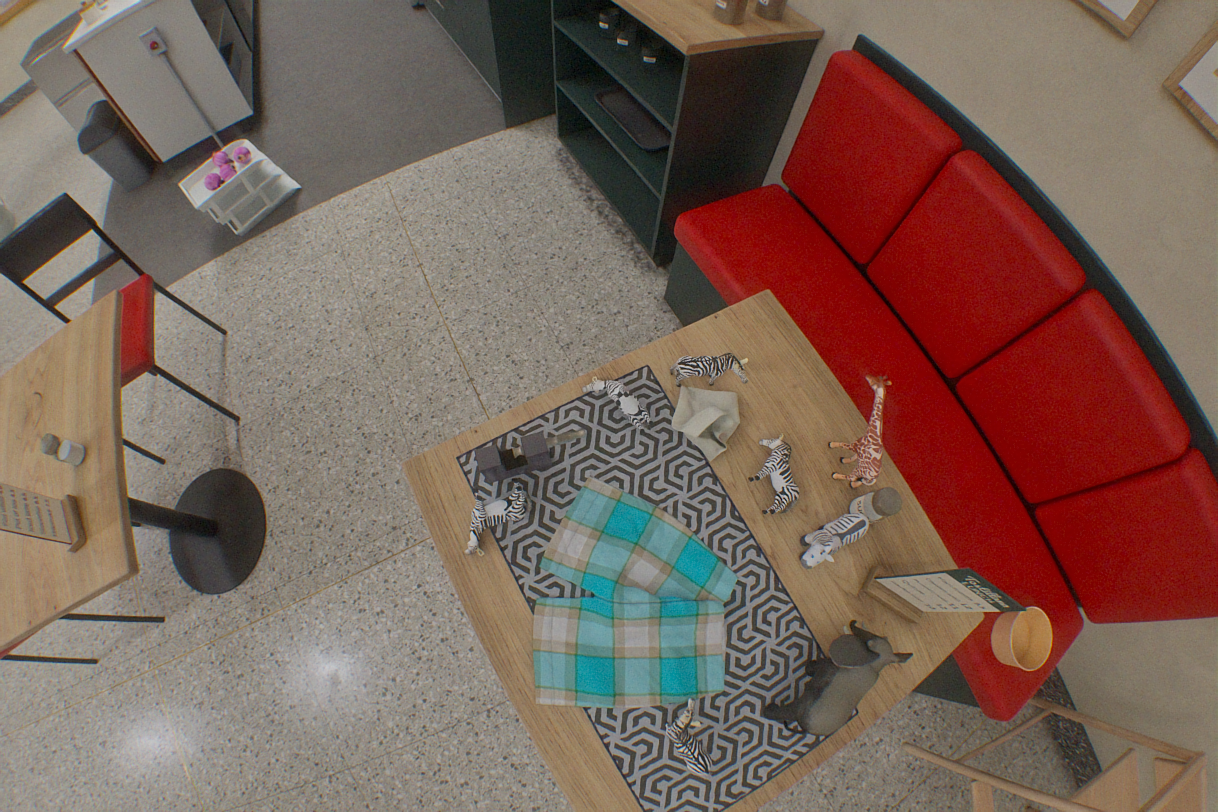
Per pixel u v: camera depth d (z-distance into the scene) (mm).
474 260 1722
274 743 1057
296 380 1506
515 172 1913
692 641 599
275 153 1971
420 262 1712
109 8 1187
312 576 1265
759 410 737
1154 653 738
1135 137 506
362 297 1644
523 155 1958
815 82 1123
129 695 1032
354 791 1031
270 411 1457
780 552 654
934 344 1076
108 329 742
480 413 1494
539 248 1754
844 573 644
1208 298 491
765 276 1186
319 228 1772
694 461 700
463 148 1971
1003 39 633
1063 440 812
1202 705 594
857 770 1111
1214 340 501
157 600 1173
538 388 1536
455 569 625
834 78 951
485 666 1209
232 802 958
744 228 1246
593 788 521
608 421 718
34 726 896
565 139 1871
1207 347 518
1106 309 659
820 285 1187
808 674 580
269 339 1563
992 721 1150
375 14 2575
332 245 1737
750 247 1221
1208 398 539
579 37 1326
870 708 567
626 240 1786
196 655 1125
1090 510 786
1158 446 599
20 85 2489
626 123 1509
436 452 687
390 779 1058
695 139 1199
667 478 689
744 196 1297
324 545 1305
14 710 896
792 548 656
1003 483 997
